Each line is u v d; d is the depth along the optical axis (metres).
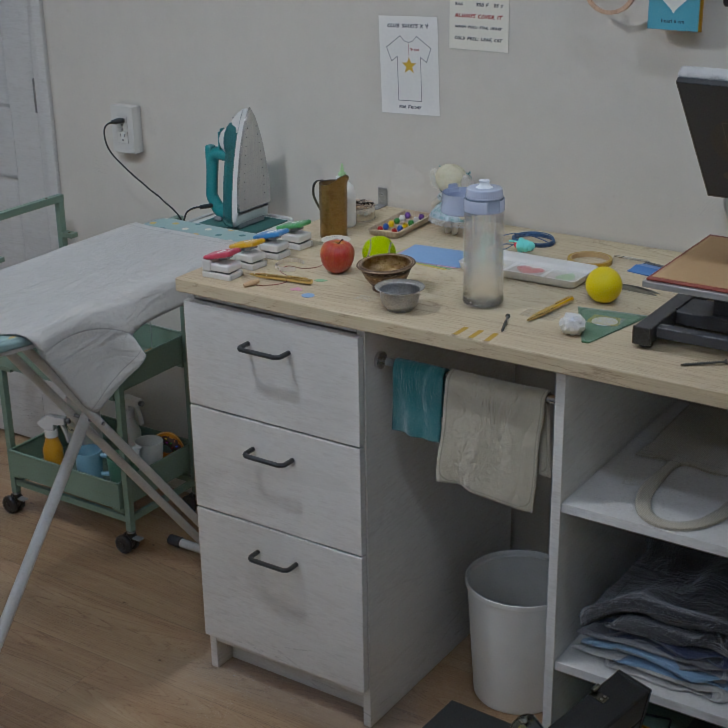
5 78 3.703
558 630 2.461
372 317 2.421
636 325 2.253
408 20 2.937
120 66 3.439
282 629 2.815
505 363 2.989
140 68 3.405
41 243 3.814
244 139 3.082
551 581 2.417
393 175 3.087
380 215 3.043
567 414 2.304
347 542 2.636
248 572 2.818
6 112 3.726
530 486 2.419
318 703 2.868
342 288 2.574
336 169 3.169
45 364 2.688
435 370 2.457
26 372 2.763
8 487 3.826
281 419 2.630
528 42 2.800
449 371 2.443
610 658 2.444
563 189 2.861
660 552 2.632
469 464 2.471
